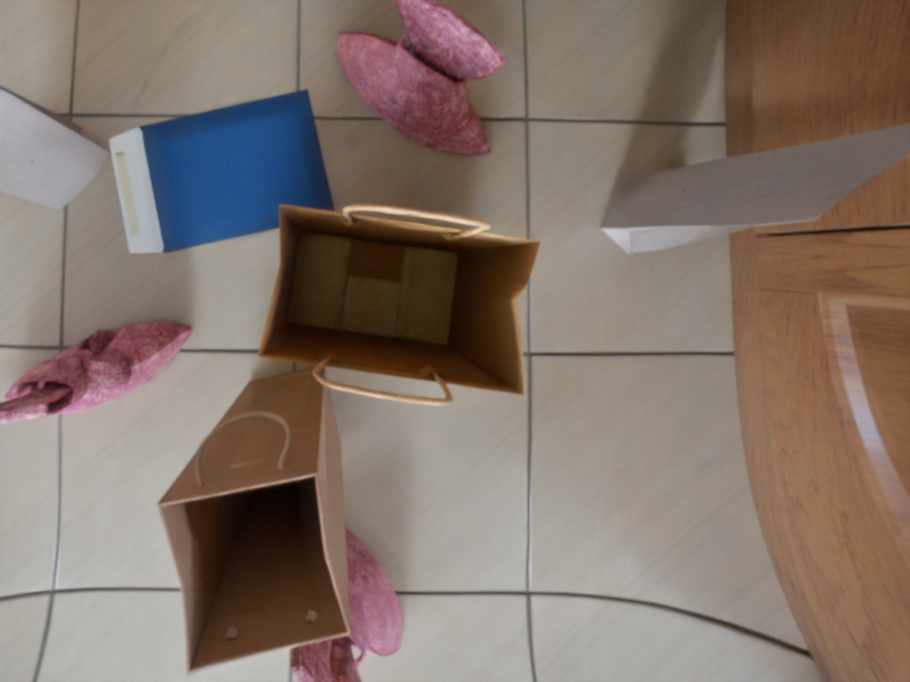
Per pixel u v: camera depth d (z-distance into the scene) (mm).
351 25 701
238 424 464
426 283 677
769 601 658
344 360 448
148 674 650
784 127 573
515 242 451
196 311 677
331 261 678
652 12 703
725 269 682
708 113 694
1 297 677
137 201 684
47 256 681
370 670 650
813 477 561
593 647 653
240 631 329
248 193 680
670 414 670
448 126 612
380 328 674
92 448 666
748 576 659
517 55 698
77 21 703
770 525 650
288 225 520
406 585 656
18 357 673
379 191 687
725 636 656
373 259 680
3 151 531
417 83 563
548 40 700
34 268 680
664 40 700
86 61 697
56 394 460
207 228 677
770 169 488
